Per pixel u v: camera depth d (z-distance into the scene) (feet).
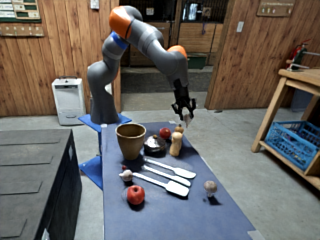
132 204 2.462
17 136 3.965
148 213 2.351
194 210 2.402
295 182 5.815
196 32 19.212
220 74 9.471
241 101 10.504
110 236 2.090
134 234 2.115
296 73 5.290
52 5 7.236
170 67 3.001
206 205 2.472
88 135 7.962
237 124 9.093
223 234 2.136
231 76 9.661
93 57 8.378
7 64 8.093
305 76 5.007
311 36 9.104
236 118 9.668
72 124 8.648
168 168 3.049
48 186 2.789
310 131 6.686
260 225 4.549
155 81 15.426
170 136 3.951
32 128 8.384
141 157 3.320
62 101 8.068
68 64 8.400
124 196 2.572
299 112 10.483
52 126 8.577
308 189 5.578
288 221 4.657
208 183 2.468
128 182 2.797
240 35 8.687
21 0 6.986
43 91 8.875
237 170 6.239
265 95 10.494
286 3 8.164
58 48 8.023
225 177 5.944
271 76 9.937
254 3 8.064
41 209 2.448
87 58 8.368
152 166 3.118
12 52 7.884
